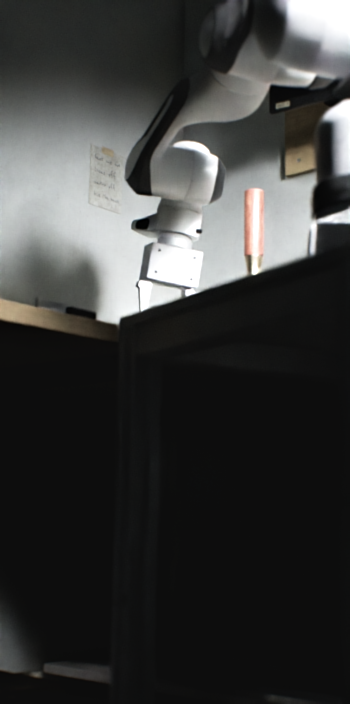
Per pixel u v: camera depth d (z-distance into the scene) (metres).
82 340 1.494
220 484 2.412
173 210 1.897
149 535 1.160
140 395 1.179
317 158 1.160
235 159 2.526
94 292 2.357
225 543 2.377
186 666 1.879
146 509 1.166
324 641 2.161
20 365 1.758
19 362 1.723
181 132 2.658
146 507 1.166
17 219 2.203
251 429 2.373
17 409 2.148
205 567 2.407
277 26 1.139
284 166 2.418
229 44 1.444
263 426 2.351
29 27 2.288
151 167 1.790
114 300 2.404
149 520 1.162
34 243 2.232
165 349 1.130
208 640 2.371
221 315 1.035
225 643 2.336
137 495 1.159
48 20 2.335
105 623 2.275
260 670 1.774
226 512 2.388
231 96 1.627
